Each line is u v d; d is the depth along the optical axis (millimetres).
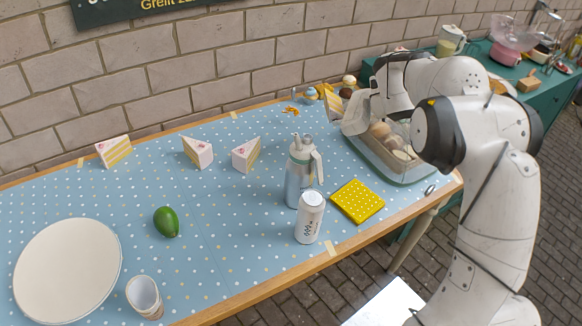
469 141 416
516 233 362
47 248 728
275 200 984
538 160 2400
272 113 1289
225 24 1060
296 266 834
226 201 967
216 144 1140
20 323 634
